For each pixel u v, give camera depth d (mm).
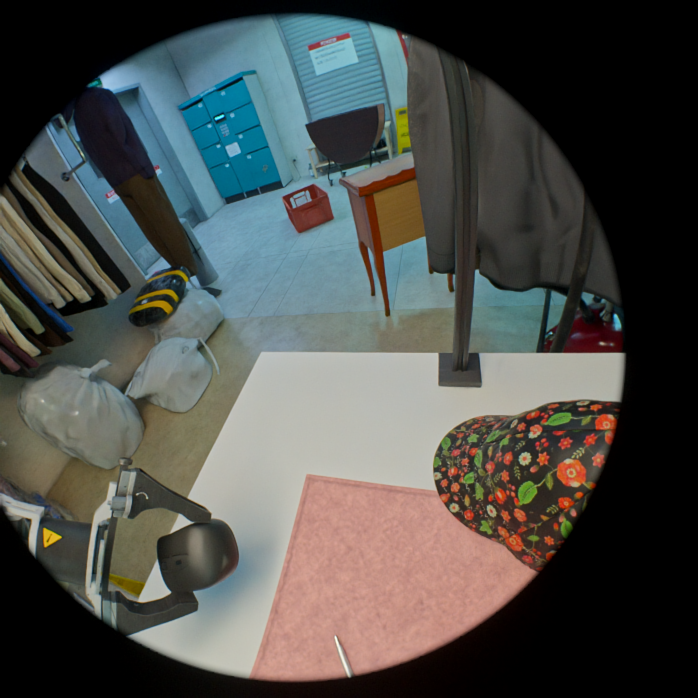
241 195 4804
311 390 502
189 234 2461
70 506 1389
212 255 3316
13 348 1033
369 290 1825
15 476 1352
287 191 4239
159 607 234
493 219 498
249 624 288
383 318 1601
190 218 4530
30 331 1217
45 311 1172
